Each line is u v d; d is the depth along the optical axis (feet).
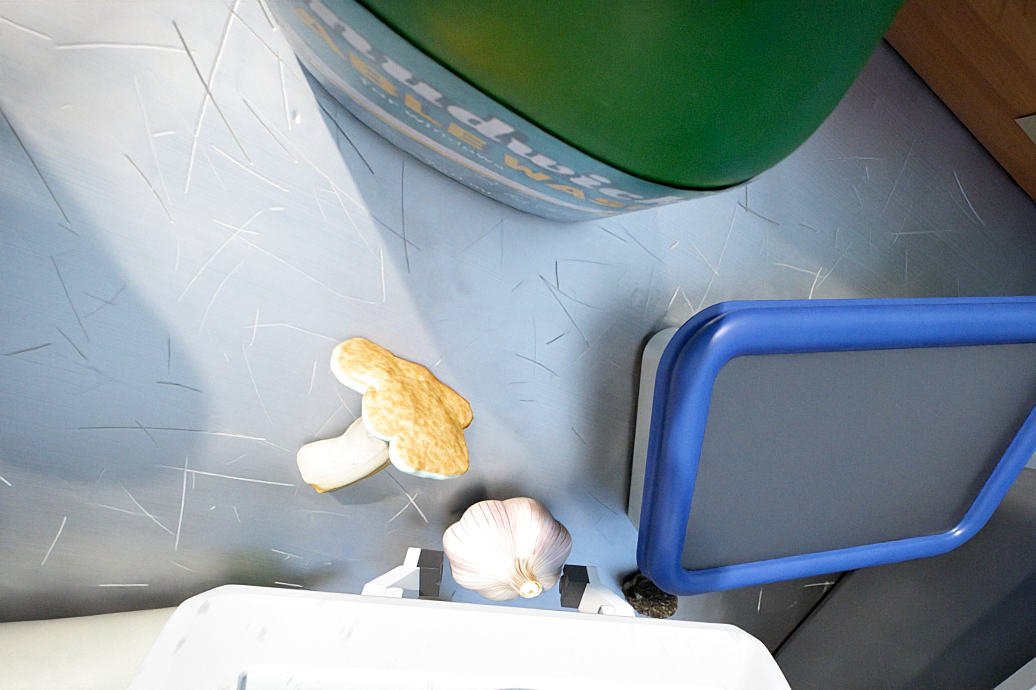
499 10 0.200
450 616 0.540
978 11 0.449
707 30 0.186
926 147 0.602
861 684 0.998
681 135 0.246
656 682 0.526
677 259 0.609
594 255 0.583
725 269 0.632
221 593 0.498
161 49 0.405
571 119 0.252
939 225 0.668
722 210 0.588
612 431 0.738
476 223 0.533
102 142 0.428
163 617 0.650
